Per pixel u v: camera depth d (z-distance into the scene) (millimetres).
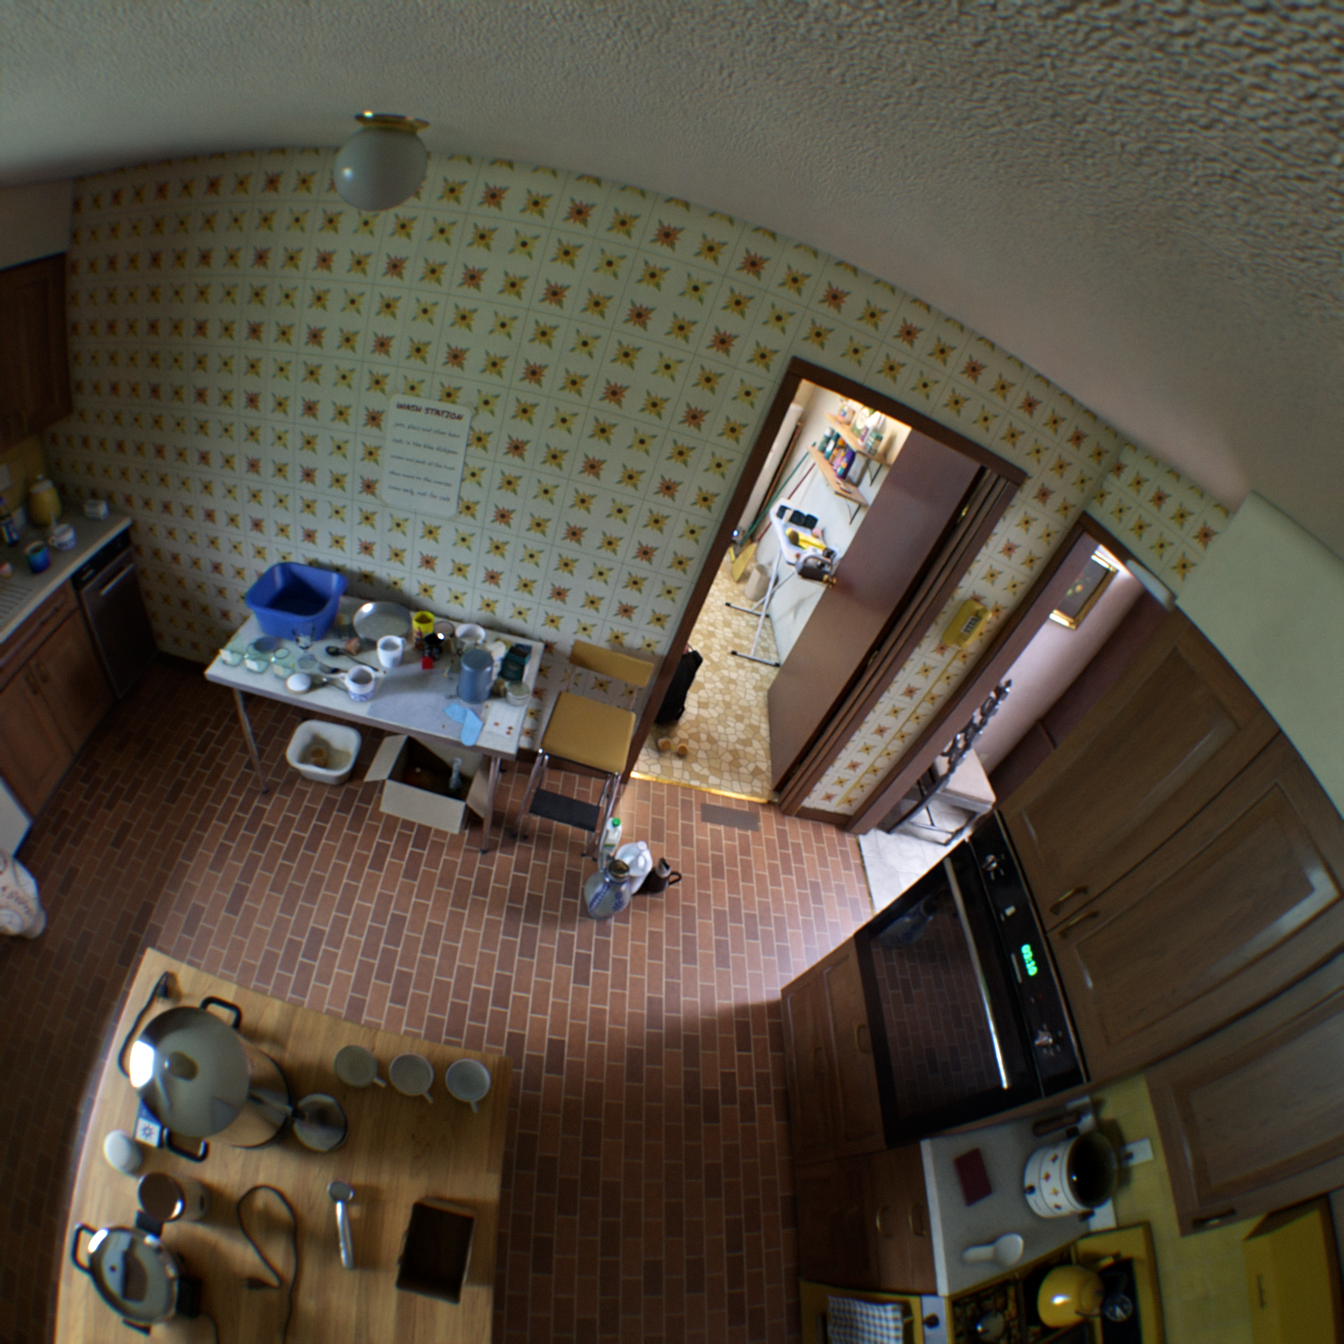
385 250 1265
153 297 1164
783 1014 2134
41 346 1009
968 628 2199
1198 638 868
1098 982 915
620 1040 1968
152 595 2031
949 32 140
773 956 2448
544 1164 1531
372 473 1781
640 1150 1667
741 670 3929
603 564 2079
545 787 2724
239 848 1905
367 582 2087
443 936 2030
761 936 2508
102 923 1394
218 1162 636
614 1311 1184
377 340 1463
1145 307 378
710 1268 1376
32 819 1381
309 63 304
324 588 1975
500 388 1620
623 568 2093
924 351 1528
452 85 439
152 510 1743
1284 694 651
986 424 1678
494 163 1125
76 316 1091
